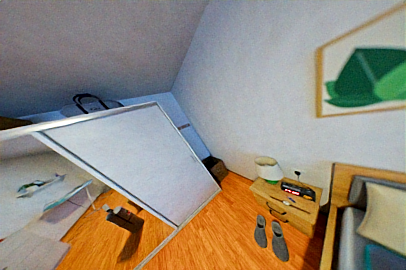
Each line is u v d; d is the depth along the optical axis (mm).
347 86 357
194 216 1236
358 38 292
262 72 523
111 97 1062
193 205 1235
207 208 1286
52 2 332
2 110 702
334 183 579
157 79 1042
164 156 983
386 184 408
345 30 304
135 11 432
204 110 1165
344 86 362
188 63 868
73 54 512
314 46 361
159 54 719
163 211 1023
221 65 662
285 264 674
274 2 363
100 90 879
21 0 307
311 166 658
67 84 685
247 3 410
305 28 351
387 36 264
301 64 410
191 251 921
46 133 582
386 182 406
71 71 600
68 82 671
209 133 1465
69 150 637
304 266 642
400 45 260
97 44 506
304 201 657
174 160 1046
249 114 749
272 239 787
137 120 831
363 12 272
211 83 824
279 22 383
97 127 700
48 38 416
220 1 465
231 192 1393
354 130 421
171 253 960
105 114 694
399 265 364
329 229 582
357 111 374
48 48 449
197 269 797
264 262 713
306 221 571
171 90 1465
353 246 446
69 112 729
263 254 751
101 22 427
